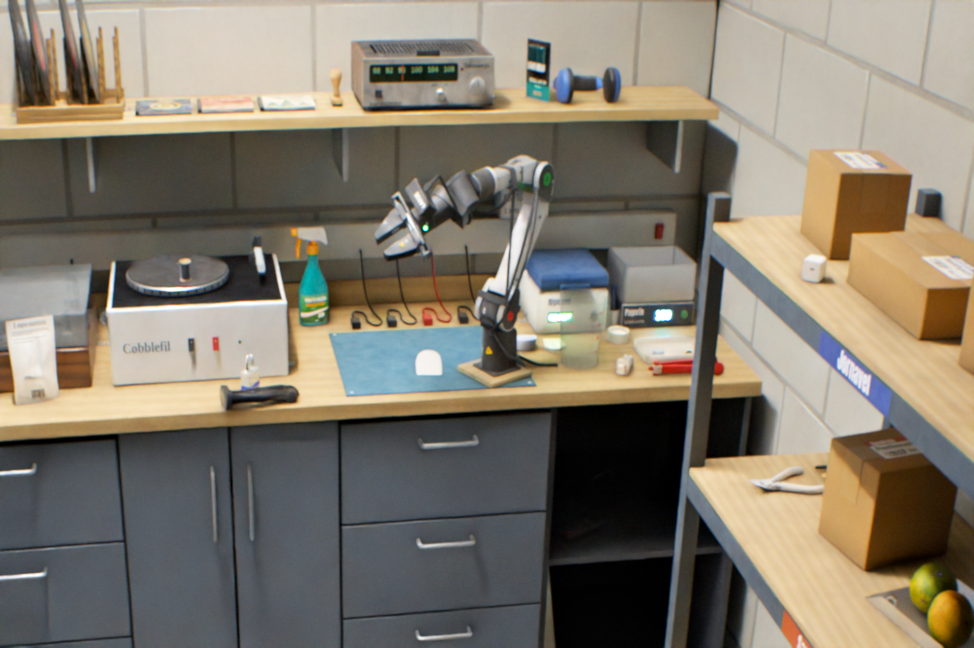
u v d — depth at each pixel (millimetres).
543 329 3606
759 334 3505
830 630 2252
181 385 3302
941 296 2030
